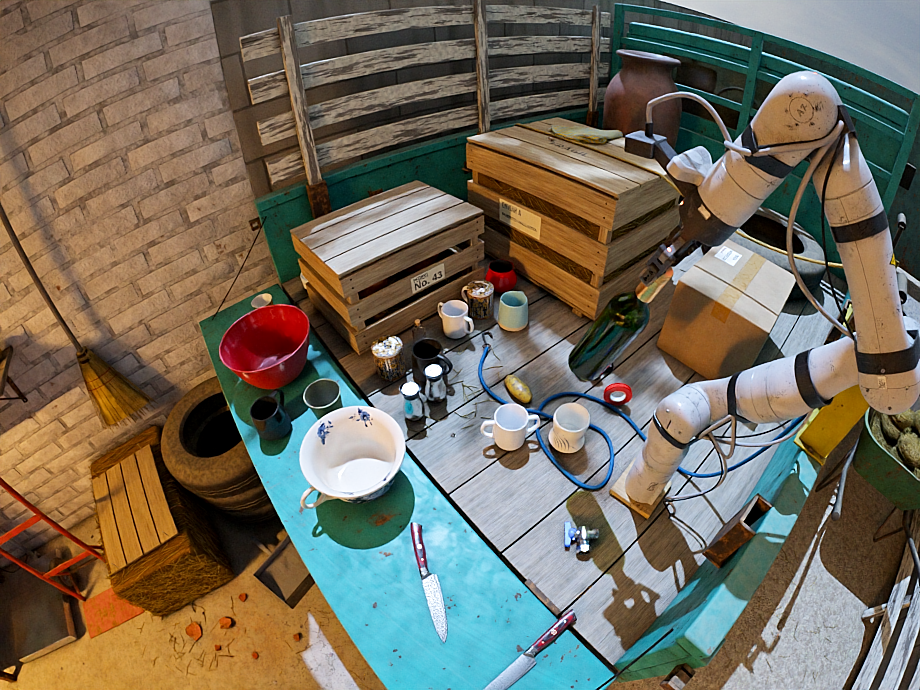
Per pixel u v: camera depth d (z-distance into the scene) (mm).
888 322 291
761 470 924
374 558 851
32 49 646
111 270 1242
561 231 1269
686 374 1183
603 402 1120
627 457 1001
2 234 867
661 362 1224
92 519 1609
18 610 1076
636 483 865
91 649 1118
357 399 1178
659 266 505
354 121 1574
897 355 290
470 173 1890
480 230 1327
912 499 1004
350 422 995
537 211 1315
